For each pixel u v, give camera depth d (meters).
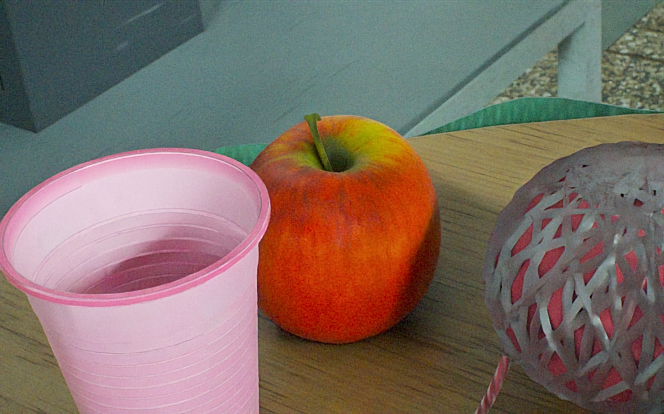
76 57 1.724
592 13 1.956
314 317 0.415
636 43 2.265
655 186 0.367
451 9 1.884
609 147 0.390
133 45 1.800
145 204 0.391
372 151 0.422
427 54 1.778
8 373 0.443
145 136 1.671
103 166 0.385
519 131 0.538
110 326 0.339
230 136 1.650
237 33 1.889
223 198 0.382
